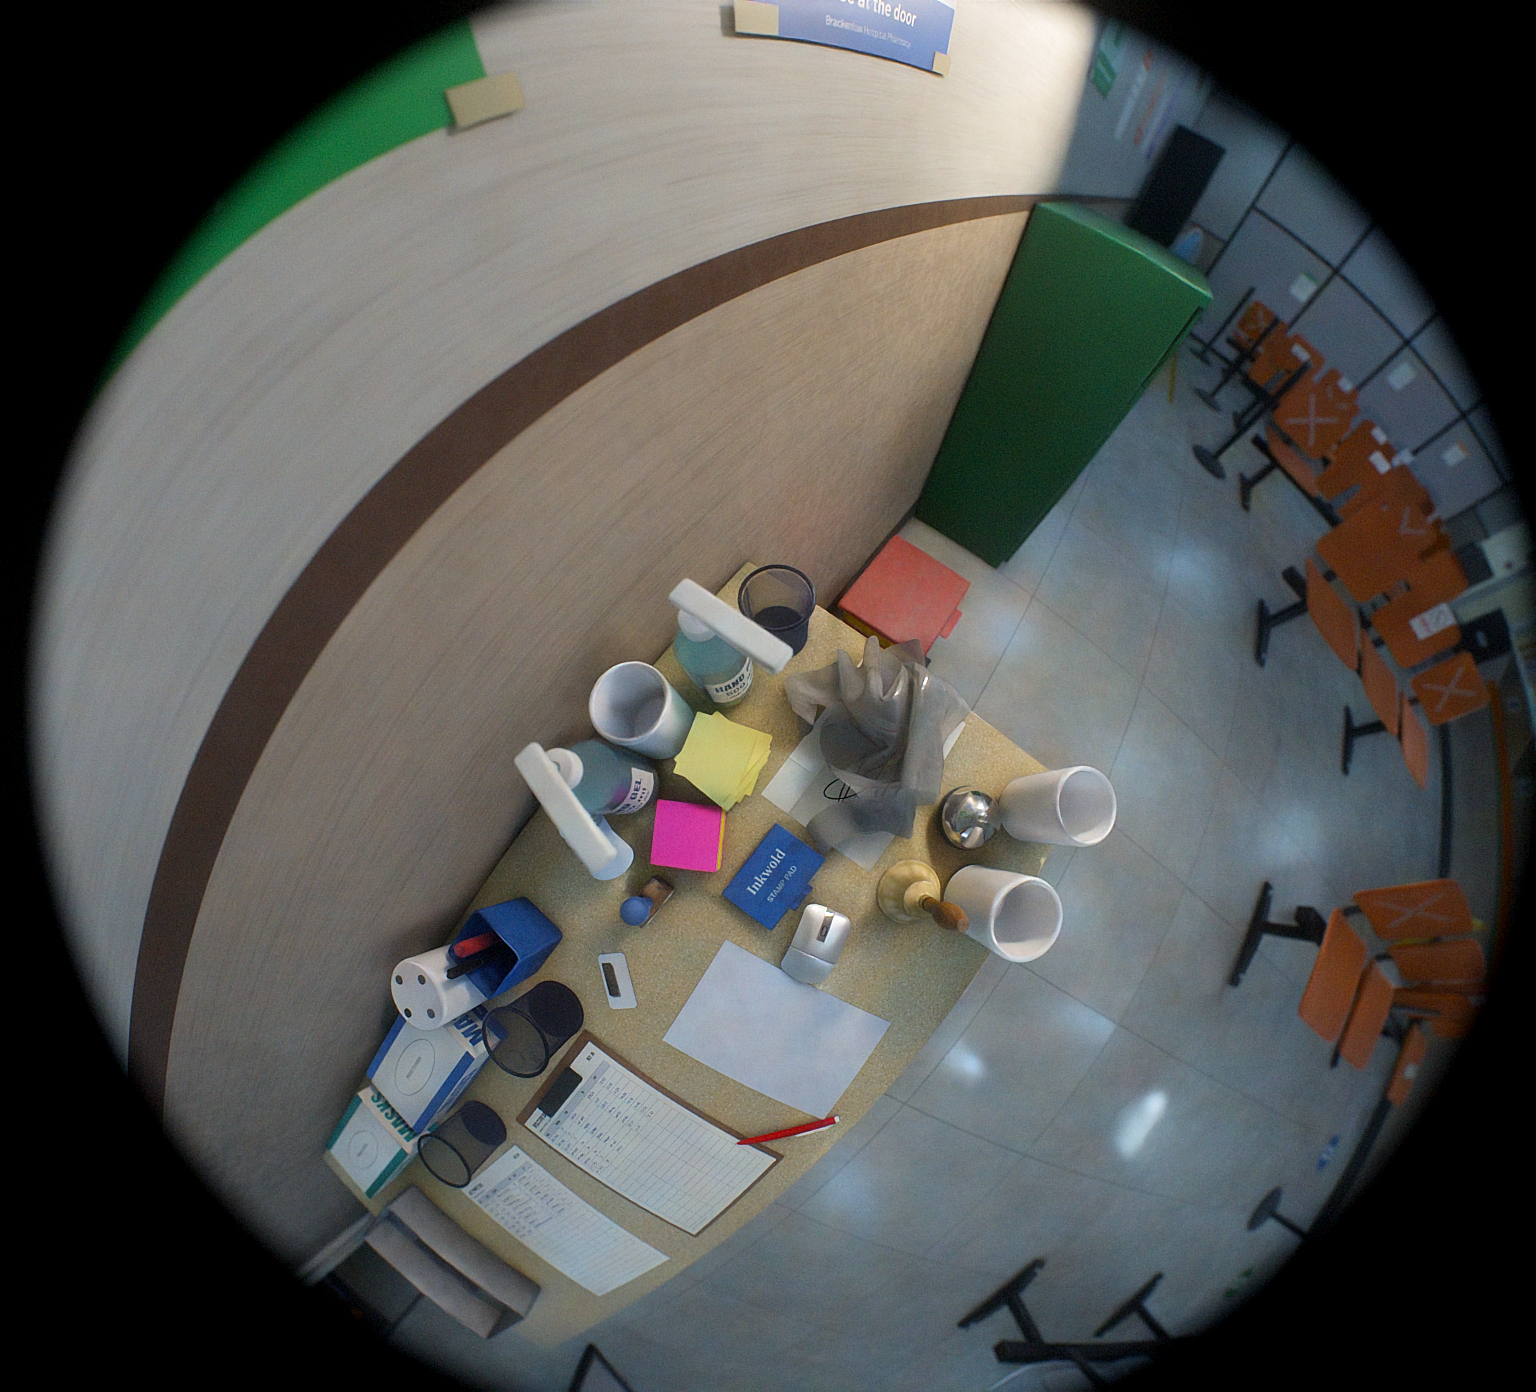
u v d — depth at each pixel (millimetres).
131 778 63
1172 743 1263
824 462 582
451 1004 309
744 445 396
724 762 439
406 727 242
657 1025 410
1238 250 1459
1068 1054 961
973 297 564
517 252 115
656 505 351
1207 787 1212
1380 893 509
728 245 198
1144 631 1394
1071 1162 818
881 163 203
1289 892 1064
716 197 159
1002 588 1423
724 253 201
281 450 89
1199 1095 840
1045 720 1284
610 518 313
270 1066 168
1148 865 1138
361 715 200
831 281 298
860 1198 824
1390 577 757
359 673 187
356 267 67
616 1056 393
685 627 339
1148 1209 677
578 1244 285
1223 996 965
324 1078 255
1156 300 444
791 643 541
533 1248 271
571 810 261
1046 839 398
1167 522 1583
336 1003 258
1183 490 1672
